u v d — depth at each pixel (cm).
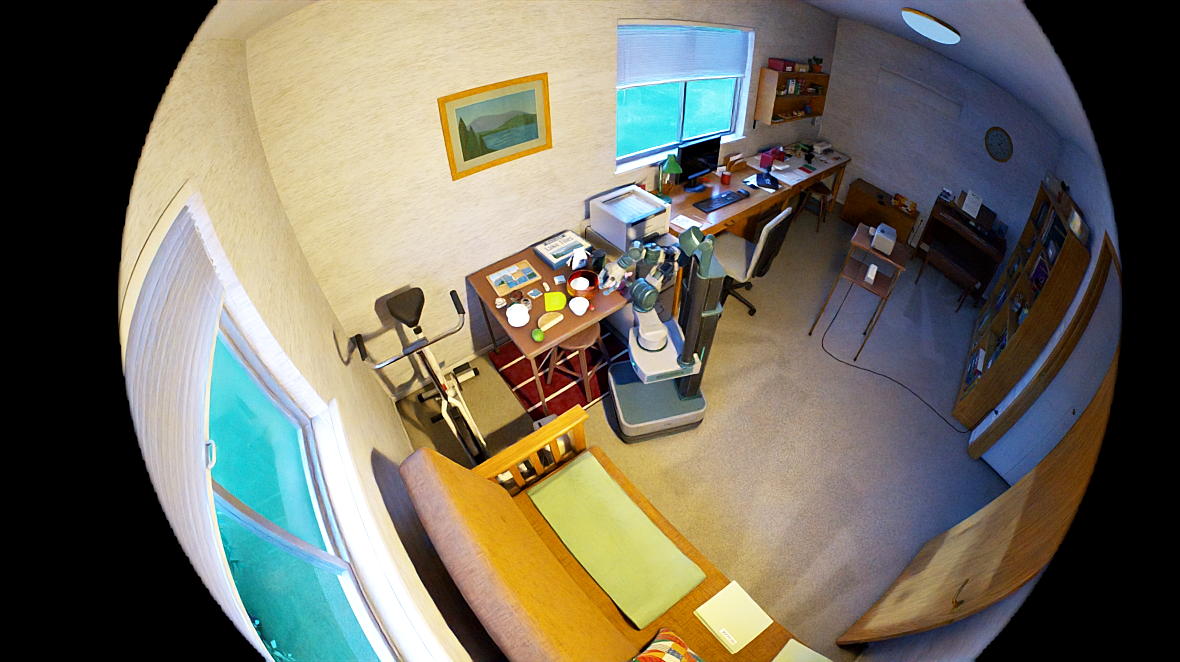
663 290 265.1
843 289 324.4
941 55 242.5
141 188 13.5
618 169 260.4
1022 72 71.7
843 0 170.5
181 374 28.6
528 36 163.3
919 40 220.5
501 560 86.8
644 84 232.5
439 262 206.9
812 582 150.8
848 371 255.9
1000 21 37.7
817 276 337.3
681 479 203.4
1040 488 62.2
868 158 390.3
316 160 128.6
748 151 348.5
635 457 214.0
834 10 258.8
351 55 112.8
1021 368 153.8
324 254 154.4
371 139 143.3
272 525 42.6
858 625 118.7
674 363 180.8
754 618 111.5
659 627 113.2
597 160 242.2
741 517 184.5
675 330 196.1
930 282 337.2
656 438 219.1
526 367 259.6
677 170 233.0
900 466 194.9
